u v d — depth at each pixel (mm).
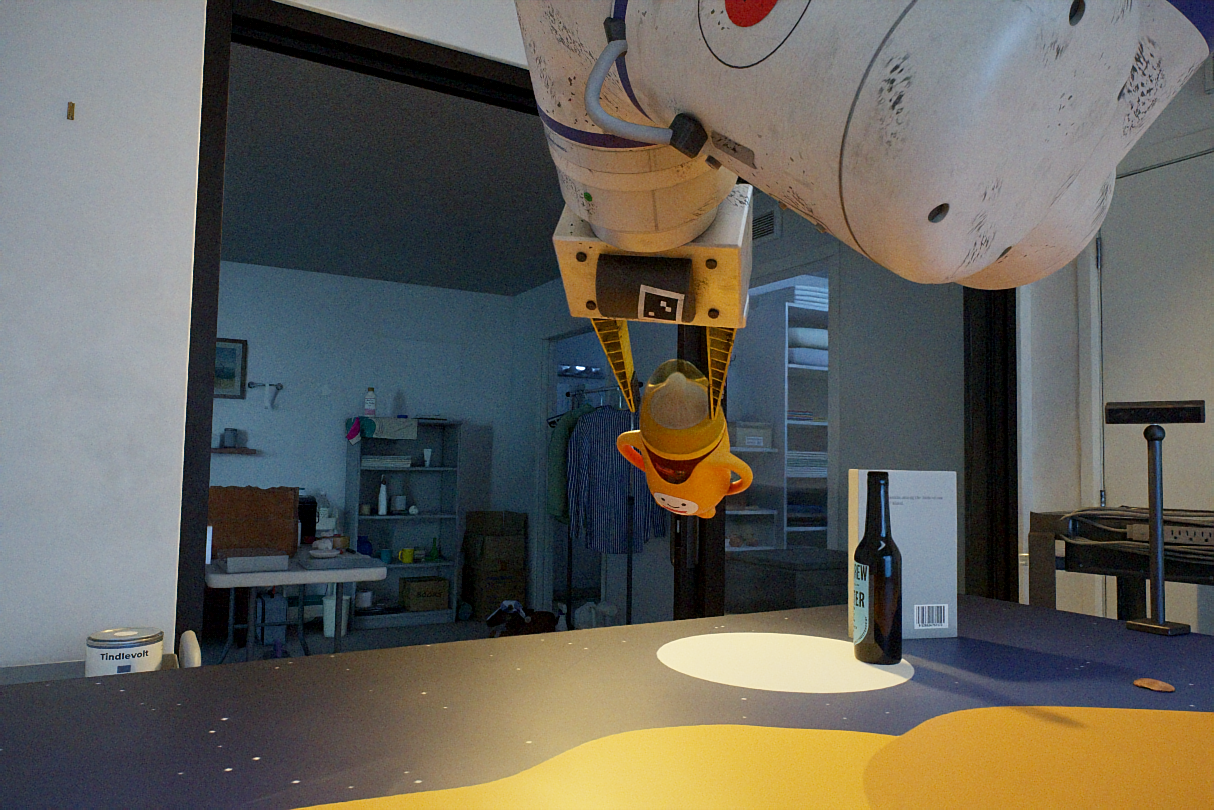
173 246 1498
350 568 3042
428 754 651
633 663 960
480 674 897
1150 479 1232
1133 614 2172
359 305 5977
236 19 1603
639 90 307
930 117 213
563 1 318
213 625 4881
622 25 292
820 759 657
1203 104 2298
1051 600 1701
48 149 1411
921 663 988
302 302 5786
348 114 3142
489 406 6432
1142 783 620
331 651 4909
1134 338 2429
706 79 269
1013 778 625
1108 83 241
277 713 747
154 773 601
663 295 445
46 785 576
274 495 3269
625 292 450
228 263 5564
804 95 239
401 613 5674
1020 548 2657
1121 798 591
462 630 5588
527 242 4931
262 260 5520
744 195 454
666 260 445
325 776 602
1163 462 2345
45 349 1397
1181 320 2321
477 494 6353
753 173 280
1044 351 2671
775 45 244
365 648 5004
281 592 5512
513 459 6416
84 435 1419
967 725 752
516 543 6004
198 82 1529
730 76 260
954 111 210
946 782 614
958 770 639
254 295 5635
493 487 6419
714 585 2083
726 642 1083
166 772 603
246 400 5582
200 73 1532
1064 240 380
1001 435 2659
